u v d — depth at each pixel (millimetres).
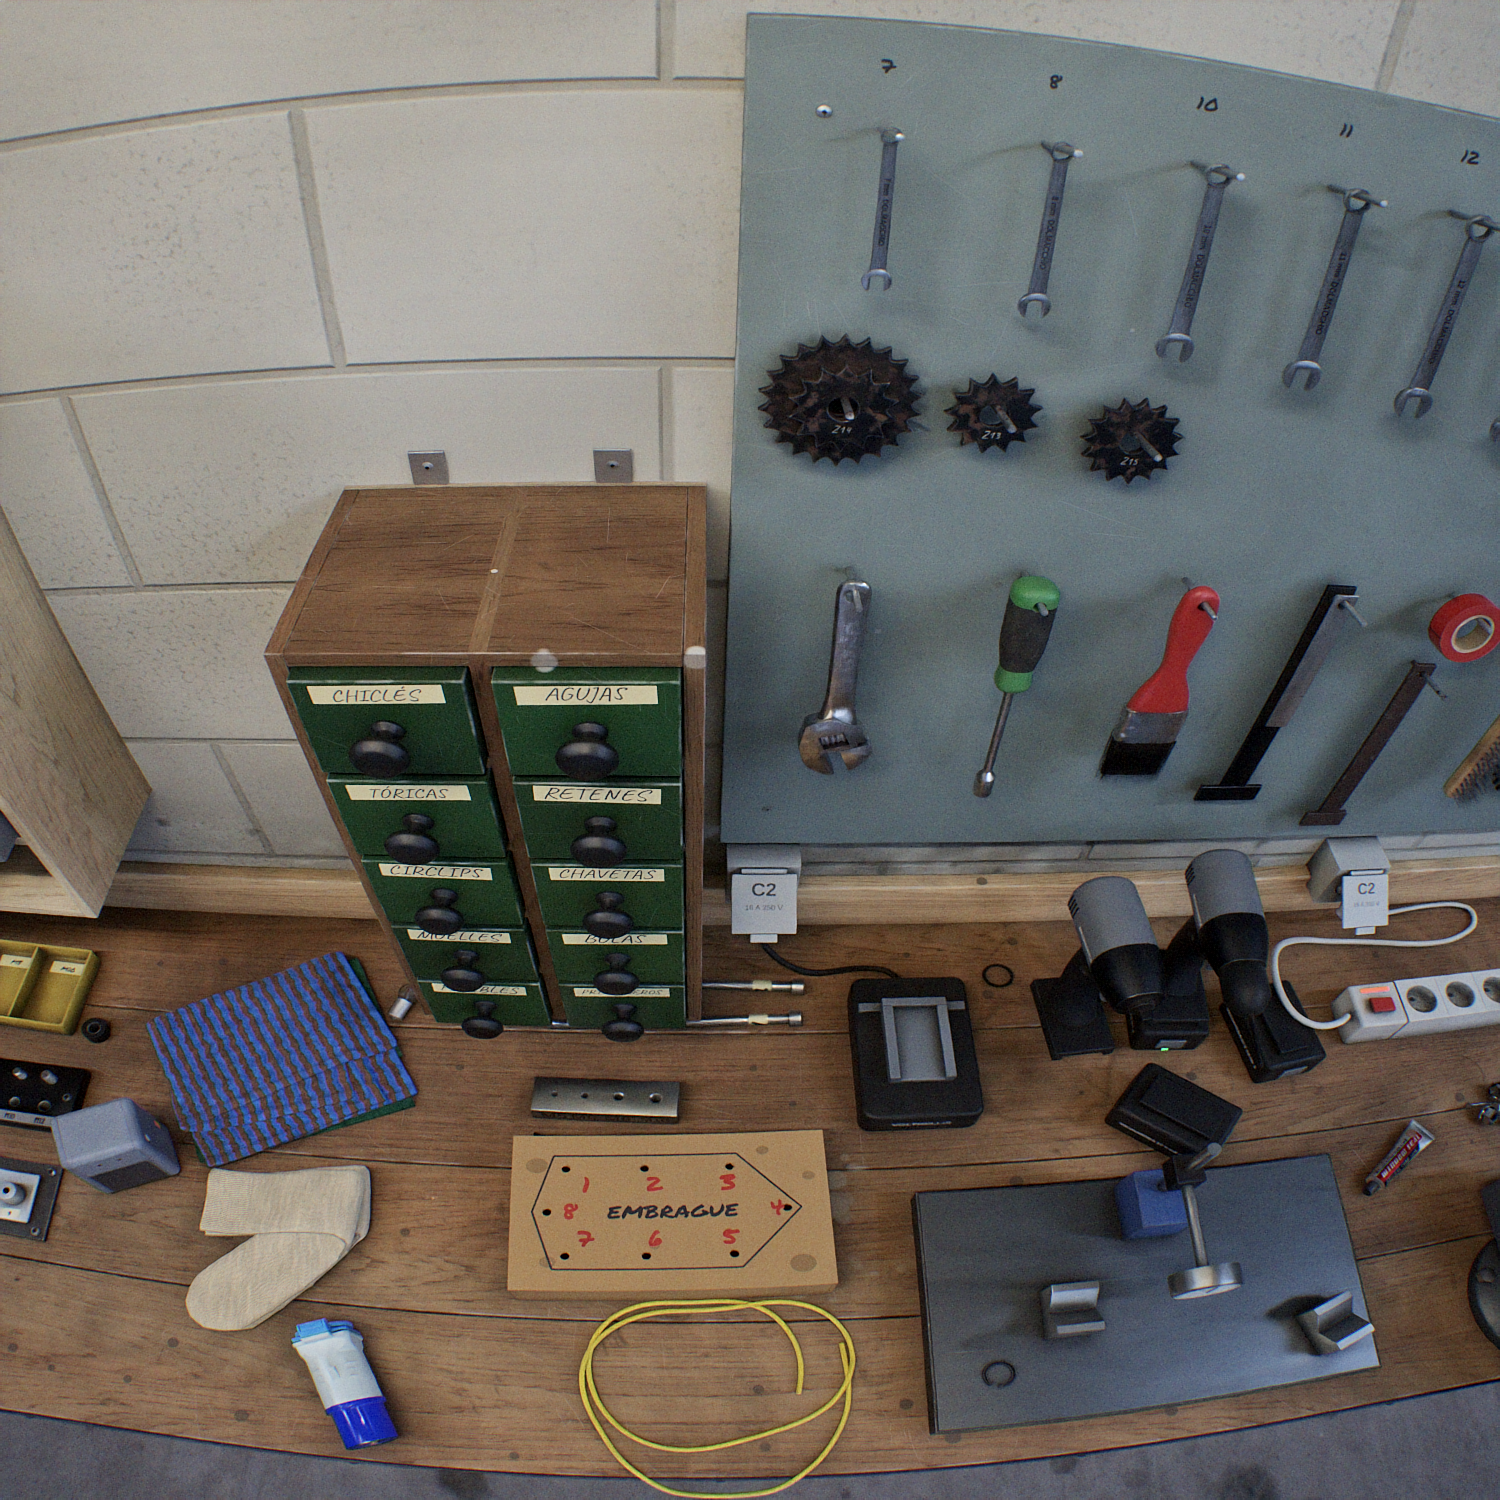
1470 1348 765
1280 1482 1313
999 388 623
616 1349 812
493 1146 957
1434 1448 1329
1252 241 551
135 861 1096
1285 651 822
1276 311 588
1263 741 885
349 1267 854
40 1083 946
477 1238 885
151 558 770
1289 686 817
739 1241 840
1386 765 943
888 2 473
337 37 478
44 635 797
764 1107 997
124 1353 763
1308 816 973
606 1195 869
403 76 501
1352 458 672
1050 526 727
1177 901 1140
